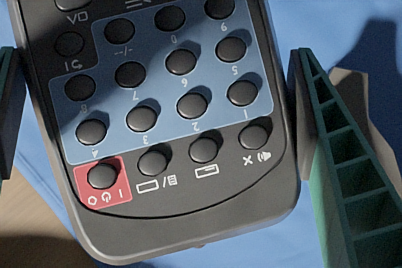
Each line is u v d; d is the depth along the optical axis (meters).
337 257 0.146
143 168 0.174
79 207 0.174
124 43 0.178
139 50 0.176
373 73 0.391
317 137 0.166
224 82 0.177
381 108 0.396
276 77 0.178
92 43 0.175
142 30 0.176
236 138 0.177
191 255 0.405
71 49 0.173
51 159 0.180
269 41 0.178
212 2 0.176
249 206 0.177
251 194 0.177
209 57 0.177
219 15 0.176
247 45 0.178
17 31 0.177
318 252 0.410
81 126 0.173
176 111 0.176
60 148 0.174
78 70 0.175
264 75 0.178
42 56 0.174
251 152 0.177
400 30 0.388
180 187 0.176
